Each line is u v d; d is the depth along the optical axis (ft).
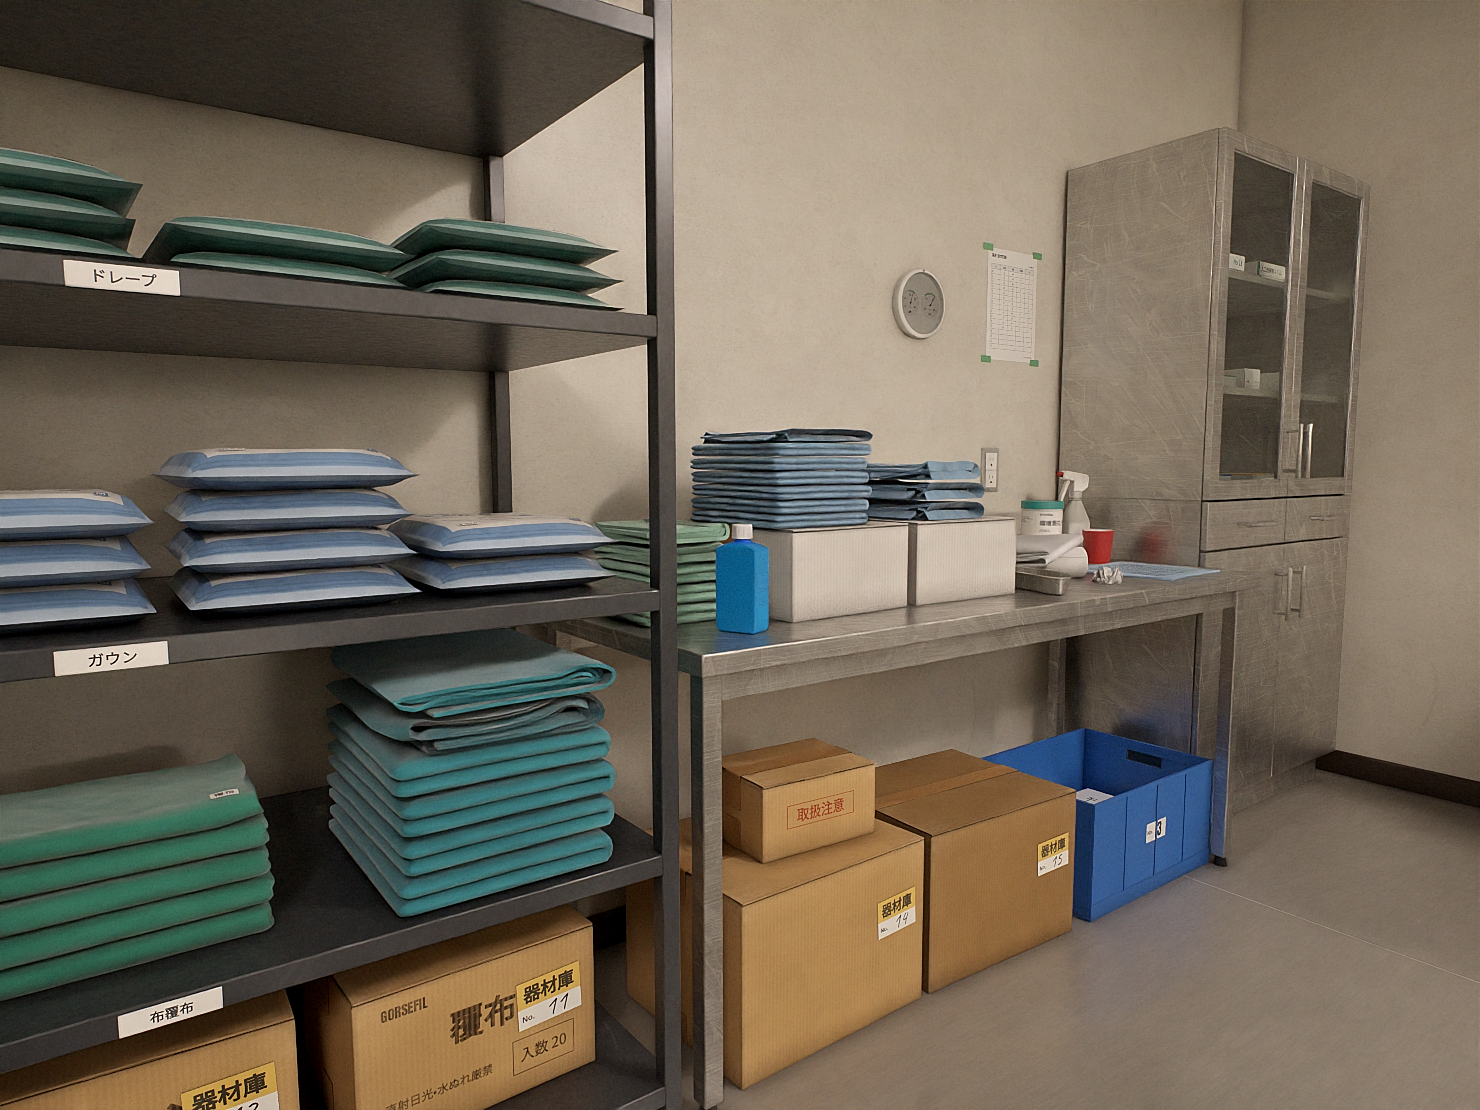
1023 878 6.445
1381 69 9.489
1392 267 9.516
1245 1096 5.033
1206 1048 5.445
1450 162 9.077
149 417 4.774
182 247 3.402
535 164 5.858
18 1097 3.381
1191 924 6.900
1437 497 9.327
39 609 3.143
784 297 7.078
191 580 3.661
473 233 3.852
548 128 5.889
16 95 4.369
